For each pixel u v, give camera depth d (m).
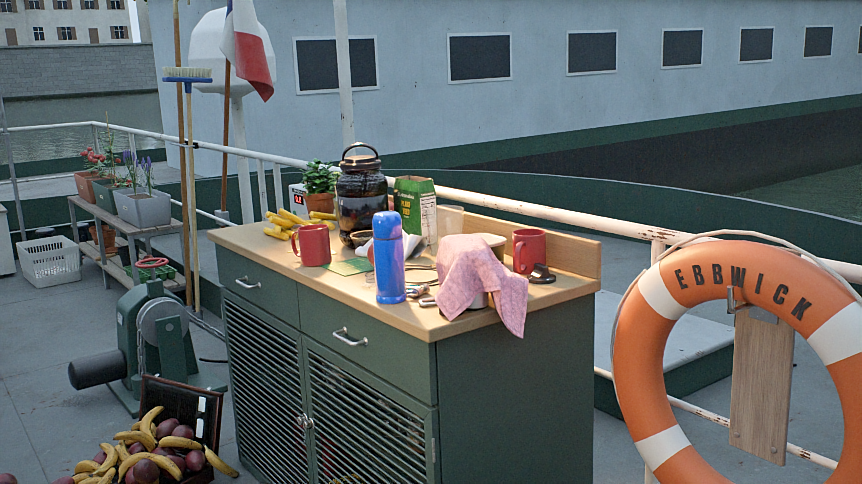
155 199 4.187
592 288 1.767
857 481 1.275
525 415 1.734
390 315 1.605
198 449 2.540
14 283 5.051
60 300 4.636
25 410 3.150
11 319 4.318
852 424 1.269
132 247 4.137
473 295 1.563
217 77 4.411
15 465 2.713
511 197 6.124
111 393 3.280
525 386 1.718
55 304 4.561
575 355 1.802
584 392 1.845
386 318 1.620
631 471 2.513
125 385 3.283
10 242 5.159
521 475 1.760
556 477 1.836
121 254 4.675
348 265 1.976
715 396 3.021
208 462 2.565
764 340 1.476
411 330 1.546
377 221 1.623
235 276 2.370
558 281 1.774
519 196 6.081
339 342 1.858
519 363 1.694
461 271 1.550
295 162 3.062
